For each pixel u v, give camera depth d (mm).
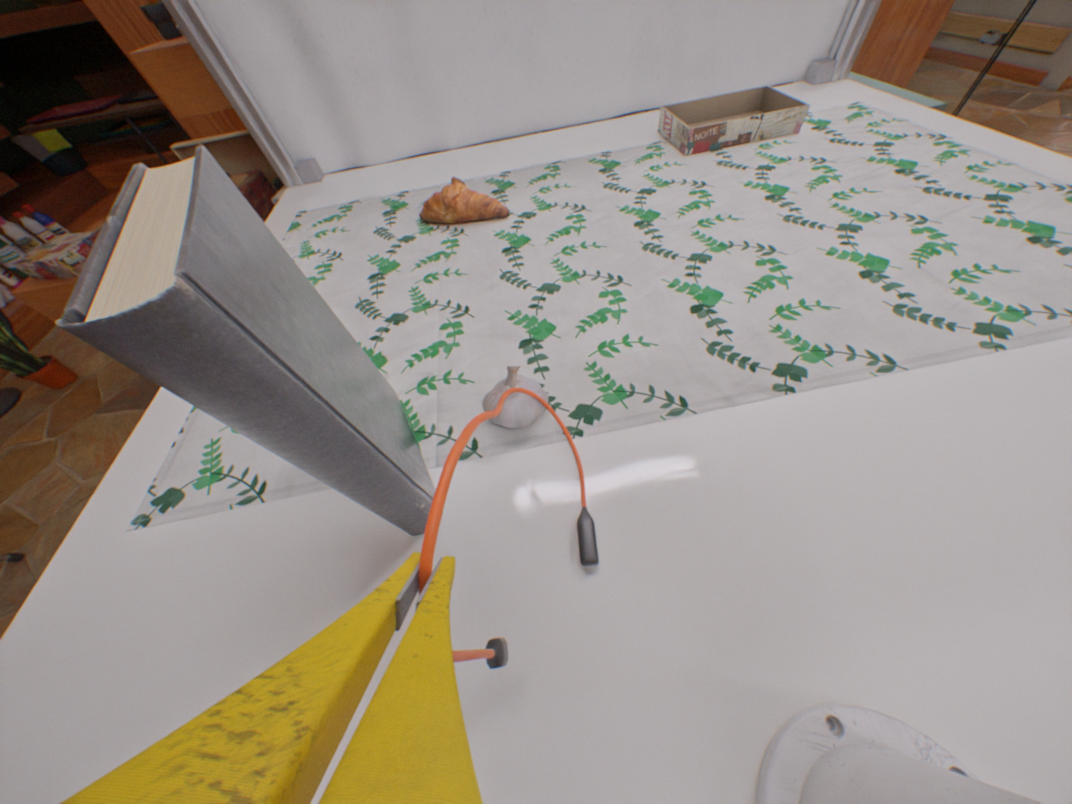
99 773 224
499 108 770
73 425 1524
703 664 223
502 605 254
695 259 467
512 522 289
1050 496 257
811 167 577
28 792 223
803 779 183
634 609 244
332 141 767
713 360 364
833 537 257
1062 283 373
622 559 263
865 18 721
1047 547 239
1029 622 218
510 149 770
